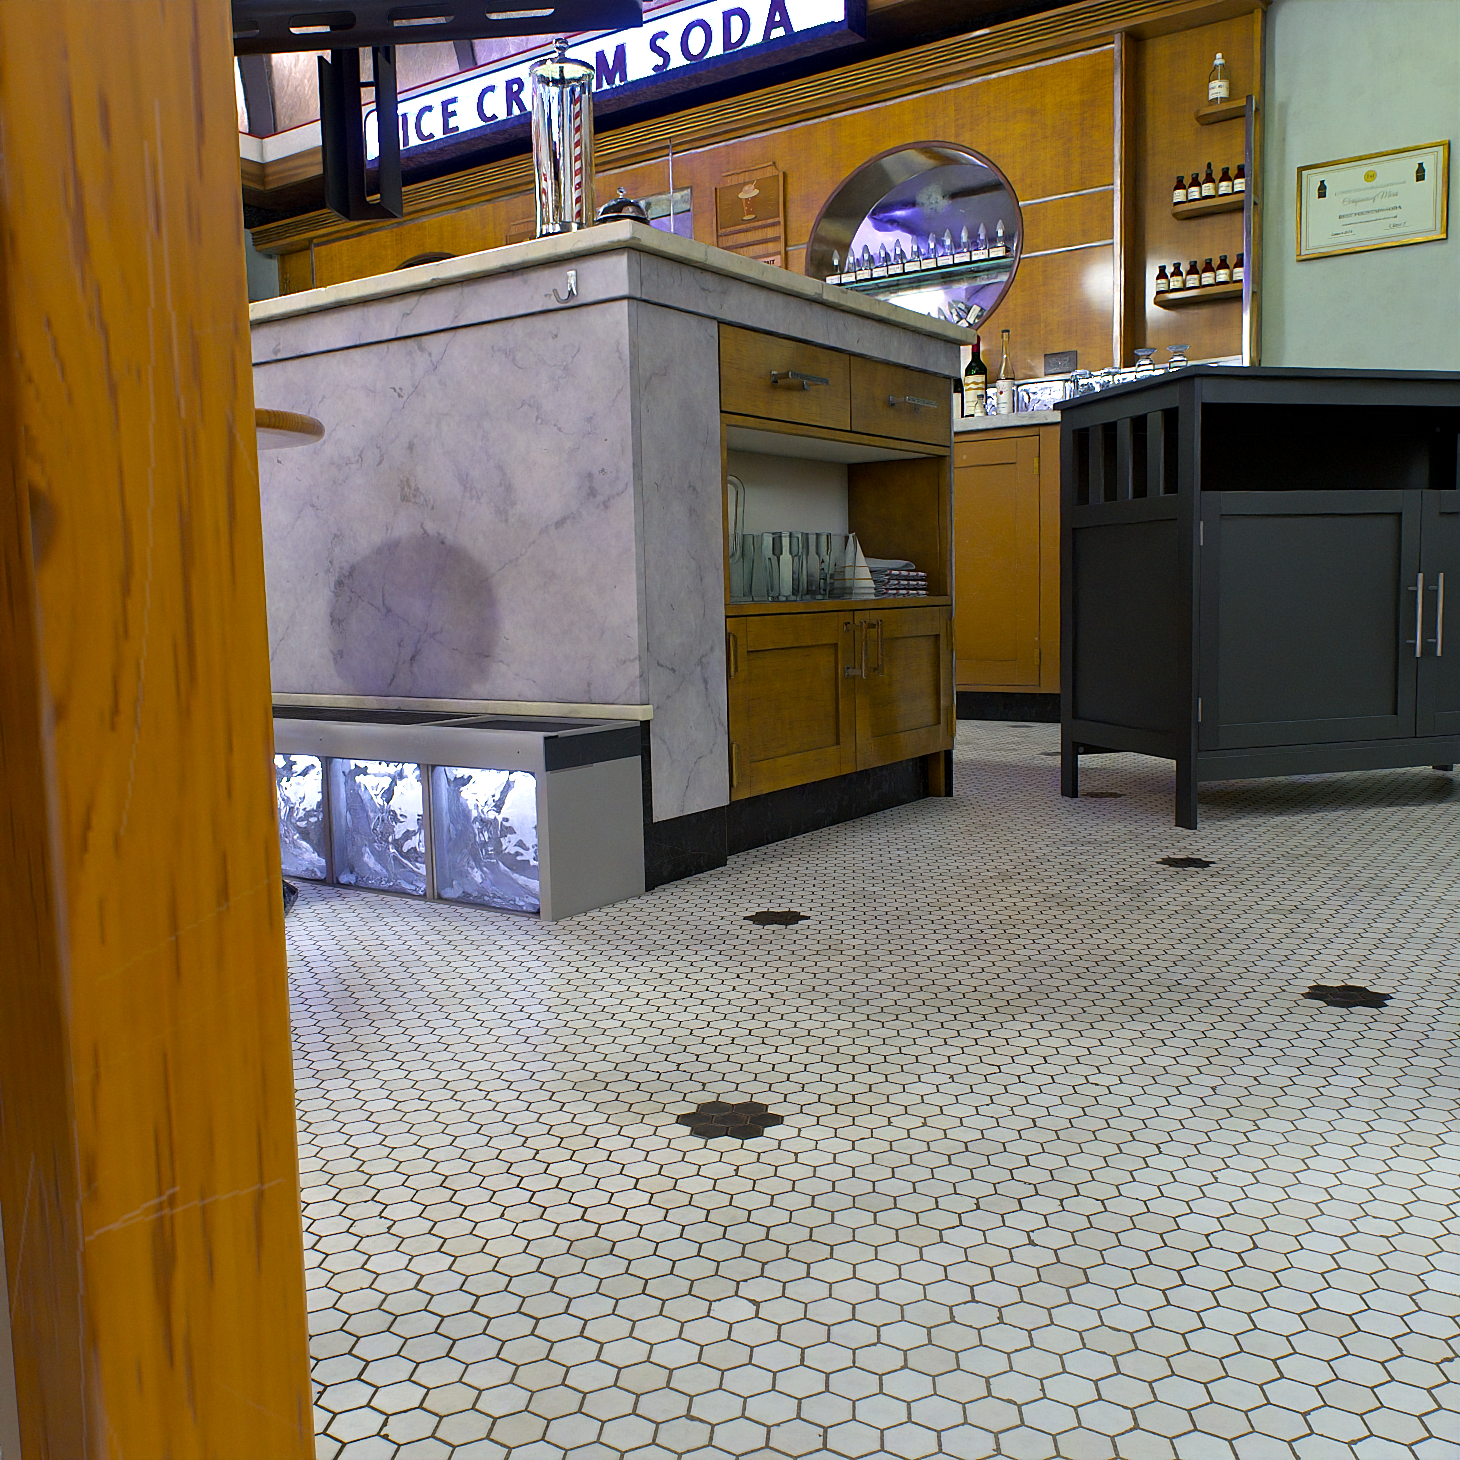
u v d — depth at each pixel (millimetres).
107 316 103
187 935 110
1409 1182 1008
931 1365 787
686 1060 1309
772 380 2266
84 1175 104
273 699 2493
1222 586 2428
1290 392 2421
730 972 1607
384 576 2308
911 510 2857
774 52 4729
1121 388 2557
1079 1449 707
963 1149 1086
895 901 1948
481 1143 1122
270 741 116
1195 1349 796
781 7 4687
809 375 2285
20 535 100
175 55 107
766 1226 963
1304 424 2943
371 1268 917
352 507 2337
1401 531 2512
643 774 2034
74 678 102
